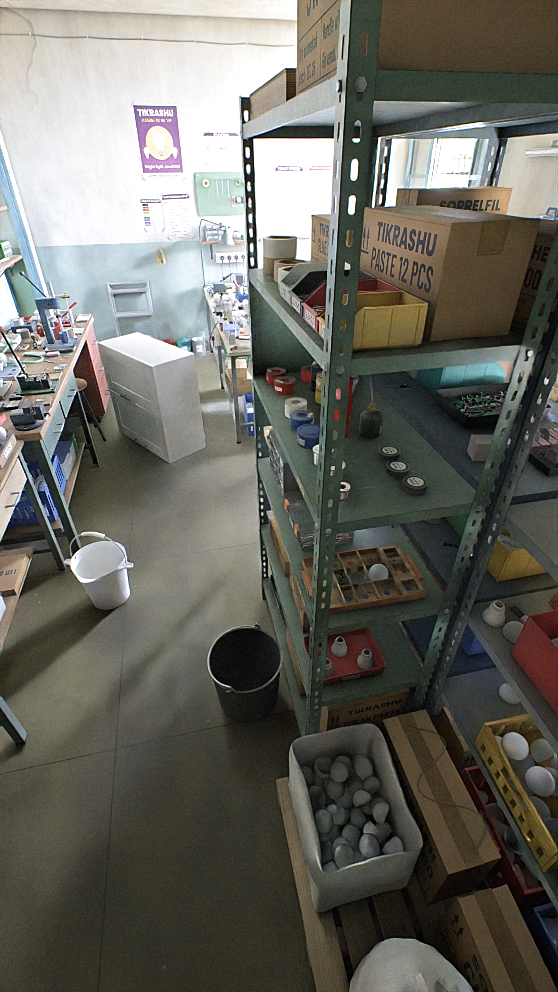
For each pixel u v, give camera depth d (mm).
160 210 4648
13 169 4223
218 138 4413
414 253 836
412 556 1401
